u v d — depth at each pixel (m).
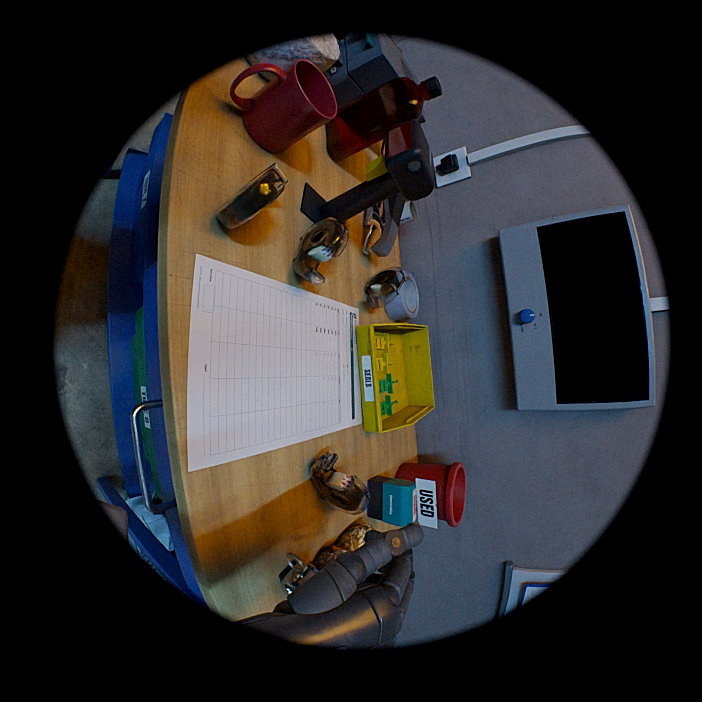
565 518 0.499
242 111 0.302
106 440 0.785
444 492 0.489
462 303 0.622
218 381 0.265
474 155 0.579
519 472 0.556
